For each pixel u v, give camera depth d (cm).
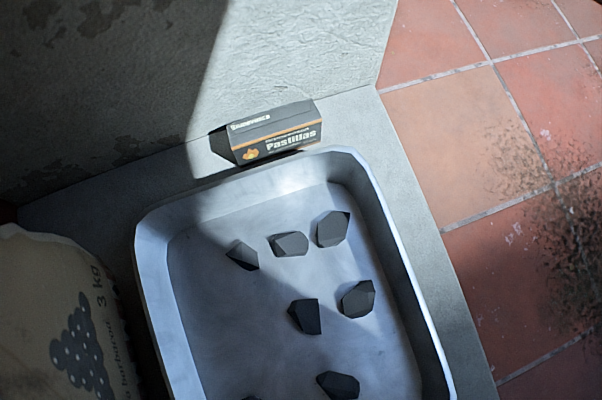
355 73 57.3
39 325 31.2
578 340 55.5
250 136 50.7
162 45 38.6
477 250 59.9
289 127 51.0
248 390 48.9
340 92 61.1
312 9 41.5
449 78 68.3
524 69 69.0
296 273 53.0
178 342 47.8
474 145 64.7
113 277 51.6
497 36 71.1
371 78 60.2
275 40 44.5
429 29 71.3
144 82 43.0
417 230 54.8
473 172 63.4
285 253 51.5
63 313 35.4
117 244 54.6
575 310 56.8
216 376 49.3
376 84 67.9
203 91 48.9
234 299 52.1
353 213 55.2
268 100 56.5
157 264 50.4
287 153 58.1
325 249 53.9
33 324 30.6
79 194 56.7
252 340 50.7
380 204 46.9
